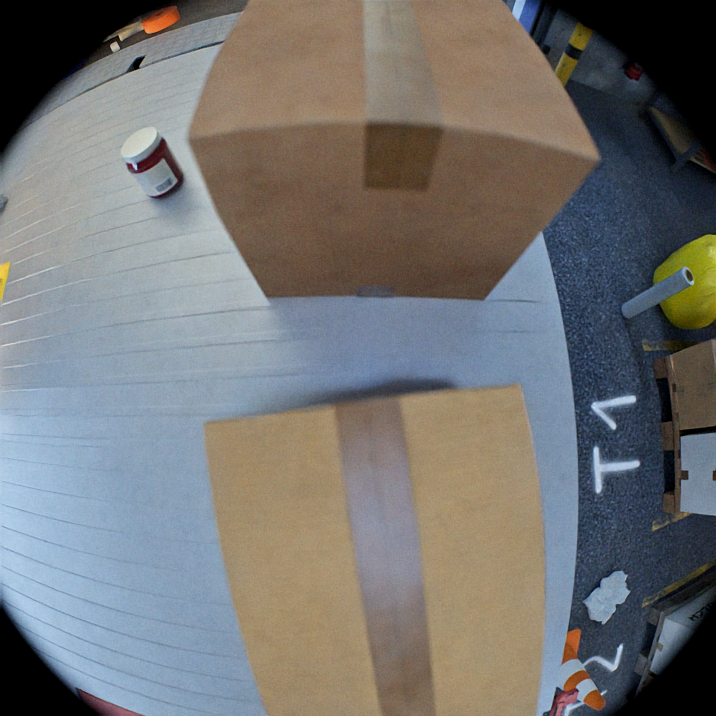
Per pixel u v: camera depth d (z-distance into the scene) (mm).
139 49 625
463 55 205
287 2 224
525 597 244
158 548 425
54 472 437
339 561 251
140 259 494
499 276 402
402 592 246
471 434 266
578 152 188
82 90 601
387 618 243
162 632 401
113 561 417
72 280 489
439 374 466
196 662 394
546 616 410
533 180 228
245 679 392
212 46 602
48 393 458
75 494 433
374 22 212
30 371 464
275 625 241
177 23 647
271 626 240
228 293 483
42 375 463
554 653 397
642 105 1859
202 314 478
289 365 467
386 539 253
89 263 495
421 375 466
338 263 381
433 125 188
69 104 591
